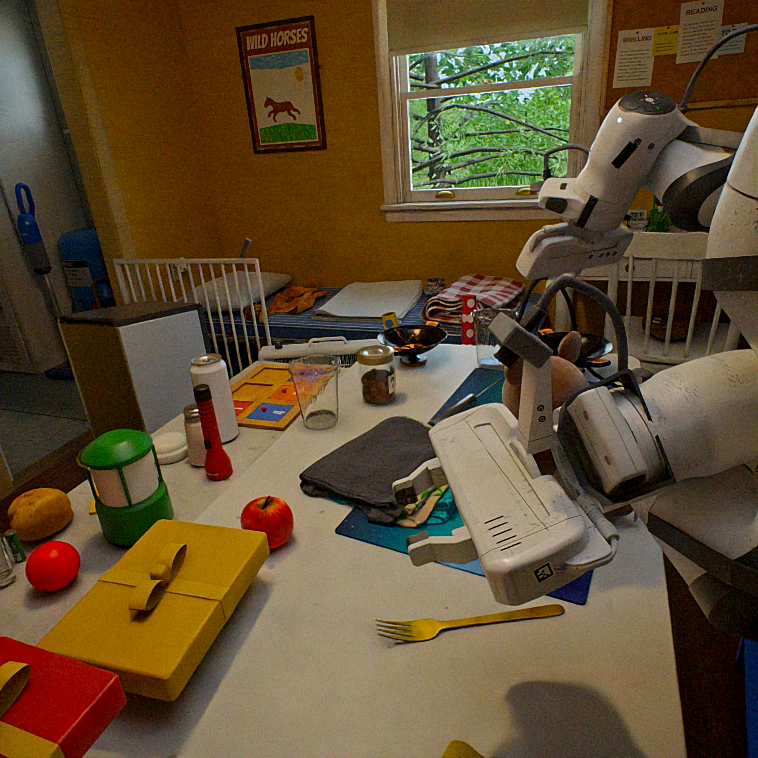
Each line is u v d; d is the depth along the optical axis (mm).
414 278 3078
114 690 450
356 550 718
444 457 480
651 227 2328
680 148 763
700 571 423
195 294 2624
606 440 367
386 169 2876
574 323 980
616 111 751
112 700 449
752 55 2206
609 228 844
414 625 601
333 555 713
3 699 441
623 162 765
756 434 406
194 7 2903
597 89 2425
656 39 2288
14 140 3222
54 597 736
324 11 2695
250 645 594
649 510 478
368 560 700
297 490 850
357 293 2951
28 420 2885
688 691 1294
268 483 872
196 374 1017
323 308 2658
